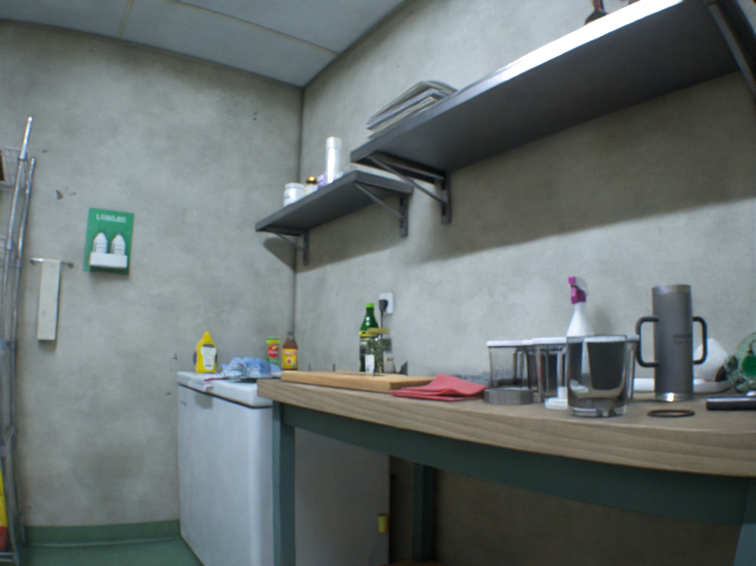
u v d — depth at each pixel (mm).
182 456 2079
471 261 1617
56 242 1982
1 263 1827
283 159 2707
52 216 1977
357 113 2288
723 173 950
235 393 1524
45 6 1802
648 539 1015
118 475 2042
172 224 2315
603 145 1227
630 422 516
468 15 1689
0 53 1819
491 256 1546
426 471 1603
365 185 1822
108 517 1983
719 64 892
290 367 2160
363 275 2138
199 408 1871
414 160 1620
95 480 1975
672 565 945
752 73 859
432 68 1848
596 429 538
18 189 1500
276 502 1306
